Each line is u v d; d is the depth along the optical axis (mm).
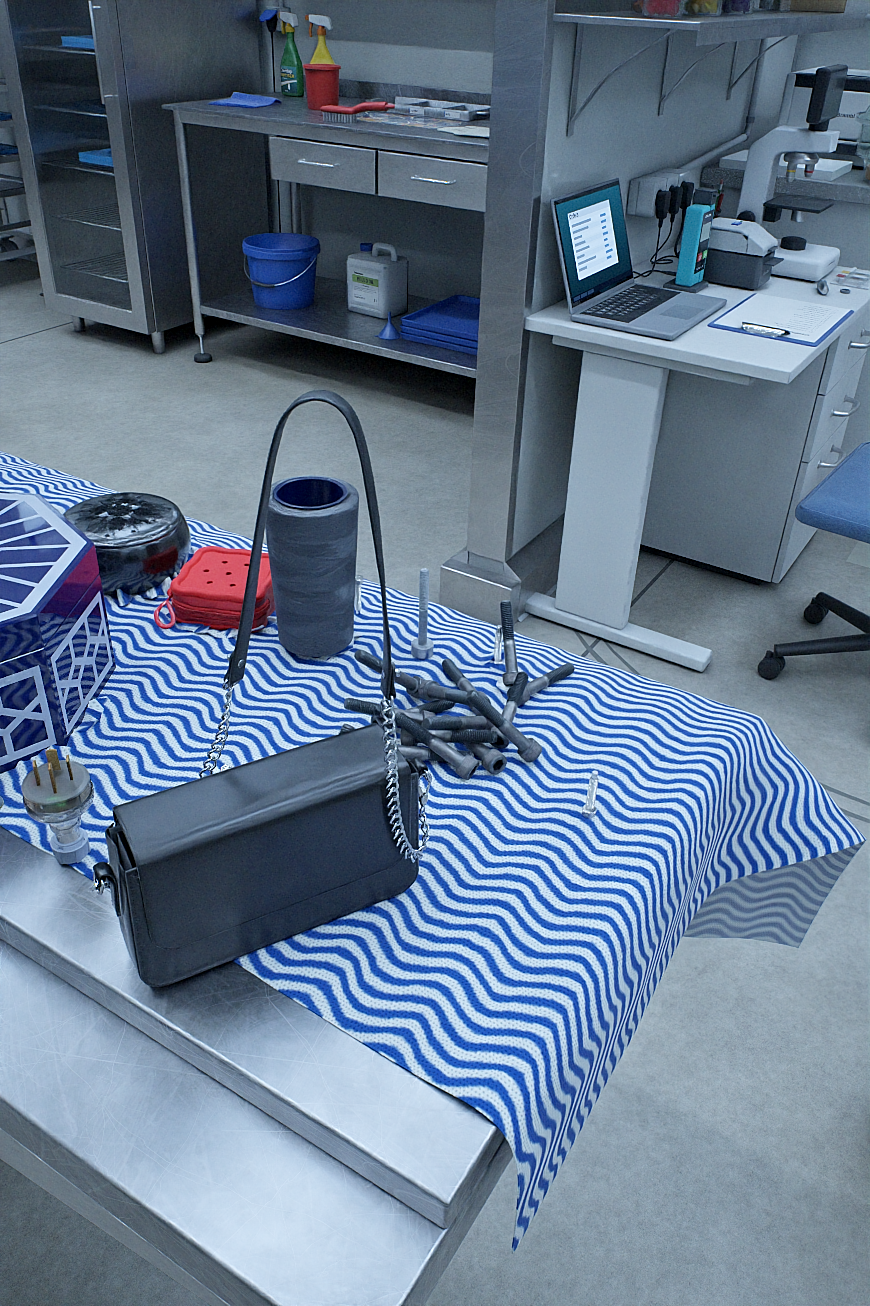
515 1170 1379
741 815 793
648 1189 1363
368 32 3811
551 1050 552
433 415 3659
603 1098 1471
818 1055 1541
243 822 539
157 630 875
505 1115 518
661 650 2387
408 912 625
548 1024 560
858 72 2922
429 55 3728
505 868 658
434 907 629
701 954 1693
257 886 564
